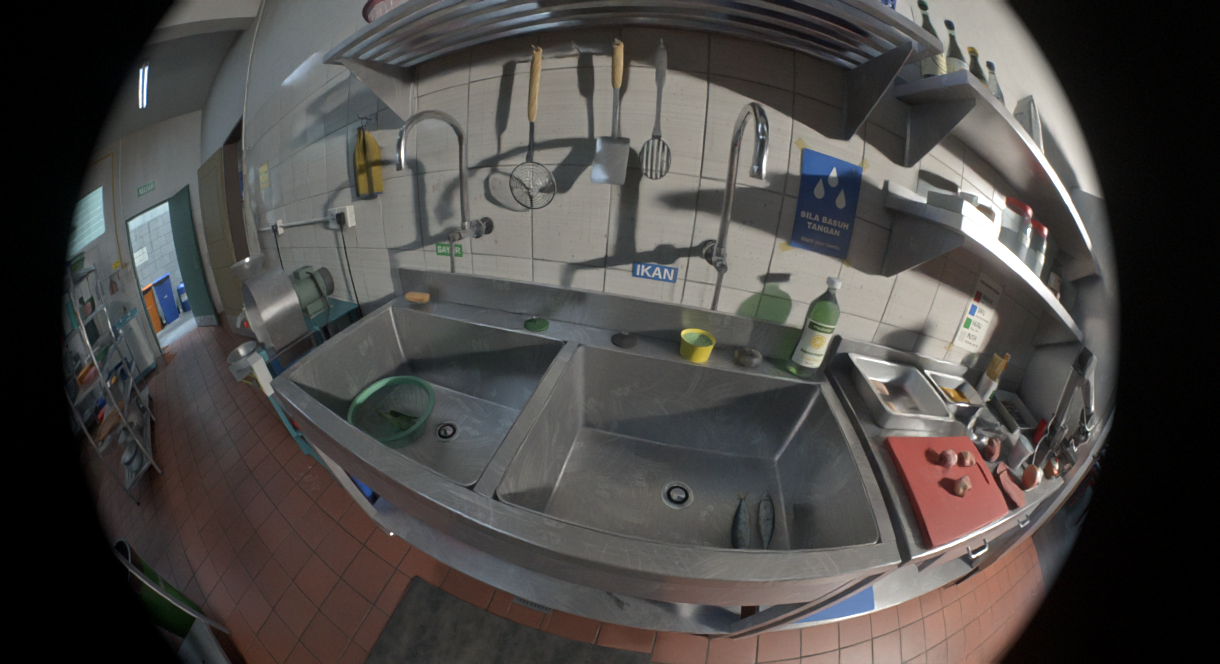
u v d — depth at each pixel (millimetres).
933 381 505
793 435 686
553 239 766
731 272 684
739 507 611
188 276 1554
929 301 515
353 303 1109
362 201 863
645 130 585
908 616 359
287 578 513
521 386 865
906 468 342
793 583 255
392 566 783
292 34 497
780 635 574
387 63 501
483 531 349
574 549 317
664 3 337
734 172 489
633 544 325
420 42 444
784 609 389
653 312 762
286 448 1091
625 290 781
